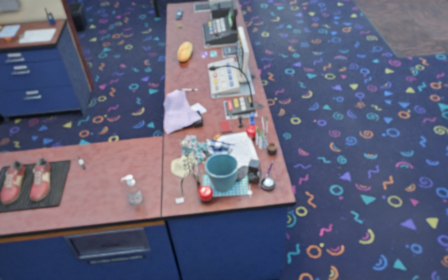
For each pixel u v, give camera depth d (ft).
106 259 7.913
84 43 17.819
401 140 12.325
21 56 12.109
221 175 7.567
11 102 13.188
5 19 12.880
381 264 9.321
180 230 7.510
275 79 15.056
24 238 7.170
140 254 7.920
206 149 8.007
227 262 8.464
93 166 7.992
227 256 8.302
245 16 19.024
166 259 8.141
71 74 13.034
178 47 11.314
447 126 12.695
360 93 14.172
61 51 12.333
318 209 10.558
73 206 7.266
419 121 12.932
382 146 12.171
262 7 19.656
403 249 9.580
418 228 9.989
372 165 11.618
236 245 8.055
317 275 9.195
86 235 7.288
